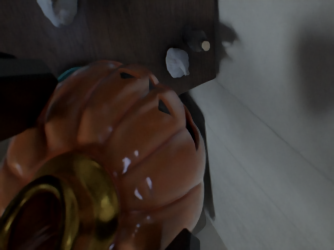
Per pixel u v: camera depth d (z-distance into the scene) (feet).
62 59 0.877
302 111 1.106
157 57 1.301
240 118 1.702
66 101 0.180
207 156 2.754
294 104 1.144
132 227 0.185
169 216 0.228
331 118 0.949
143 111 0.234
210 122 2.294
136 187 0.193
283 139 1.314
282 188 1.465
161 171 0.223
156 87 0.319
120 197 0.185
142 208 0.197
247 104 1.555
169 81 1.439
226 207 2.737
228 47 1.559
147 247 0.196
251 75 1.414
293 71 1.084
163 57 1.335
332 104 0.924
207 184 3.212
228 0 1.390
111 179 0.178
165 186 0.224
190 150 0.305
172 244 0.210
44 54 0.809
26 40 0.736
